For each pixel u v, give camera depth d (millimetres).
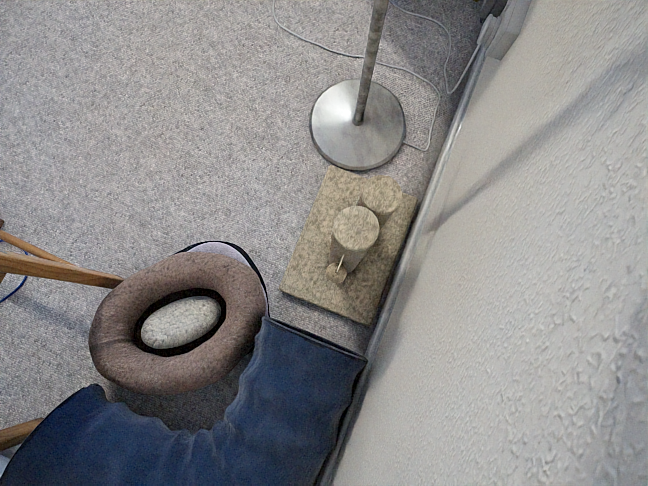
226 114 1162
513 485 272
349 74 1183
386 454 583
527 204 434
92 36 1195
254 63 1186
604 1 443
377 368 902
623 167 290
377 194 777
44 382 1051
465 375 419
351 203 1104
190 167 1138
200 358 938
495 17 852
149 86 1173
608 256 268
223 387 1052
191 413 1042
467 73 1190
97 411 893
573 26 511
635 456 191
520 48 749
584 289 279
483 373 380
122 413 914
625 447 198
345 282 1072
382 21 738
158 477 816
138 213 1118
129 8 1209
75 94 1168
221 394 1050
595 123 356
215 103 1167
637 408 200
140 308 993
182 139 1150
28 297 1083
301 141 1152
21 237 1106
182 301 1008
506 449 296
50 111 1160
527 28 757
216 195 1127
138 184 1130
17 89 1169
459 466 356
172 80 1176
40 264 762
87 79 1175
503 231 472
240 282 964
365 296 1067
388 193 778
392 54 1193
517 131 569
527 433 279
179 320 984
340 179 1113
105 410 897
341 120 1137
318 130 1137
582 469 219
